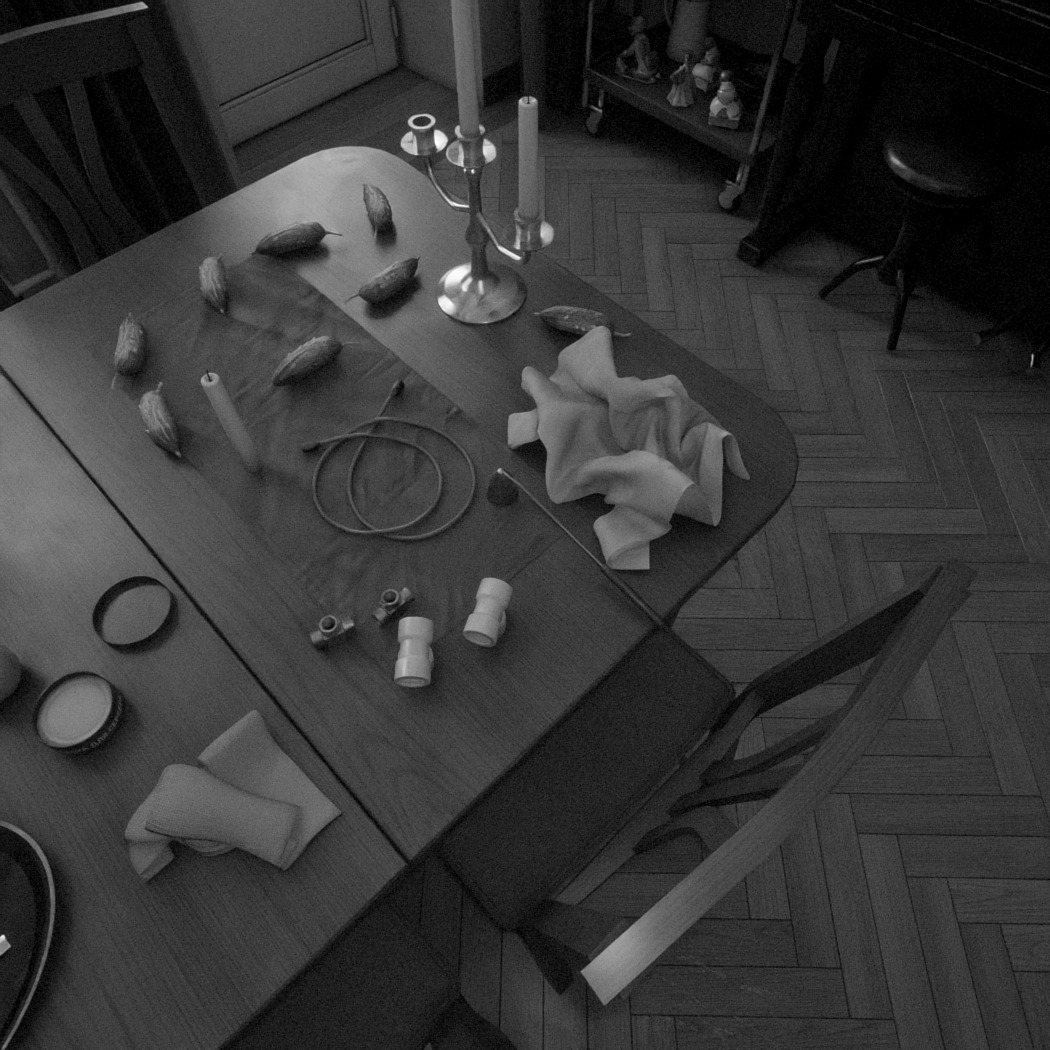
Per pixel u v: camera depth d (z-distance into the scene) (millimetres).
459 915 1330
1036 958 1290
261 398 964
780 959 1292
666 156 2483
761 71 2237
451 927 1320
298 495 886
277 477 900
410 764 724
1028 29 1398
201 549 850
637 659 1069
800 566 1687
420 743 735
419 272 1086
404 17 2625
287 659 781
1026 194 1789
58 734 723
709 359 2013
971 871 1361
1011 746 1477
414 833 692
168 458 916
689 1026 1243
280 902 663
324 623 772
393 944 888
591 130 2521
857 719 536
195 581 829
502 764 724
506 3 2448
